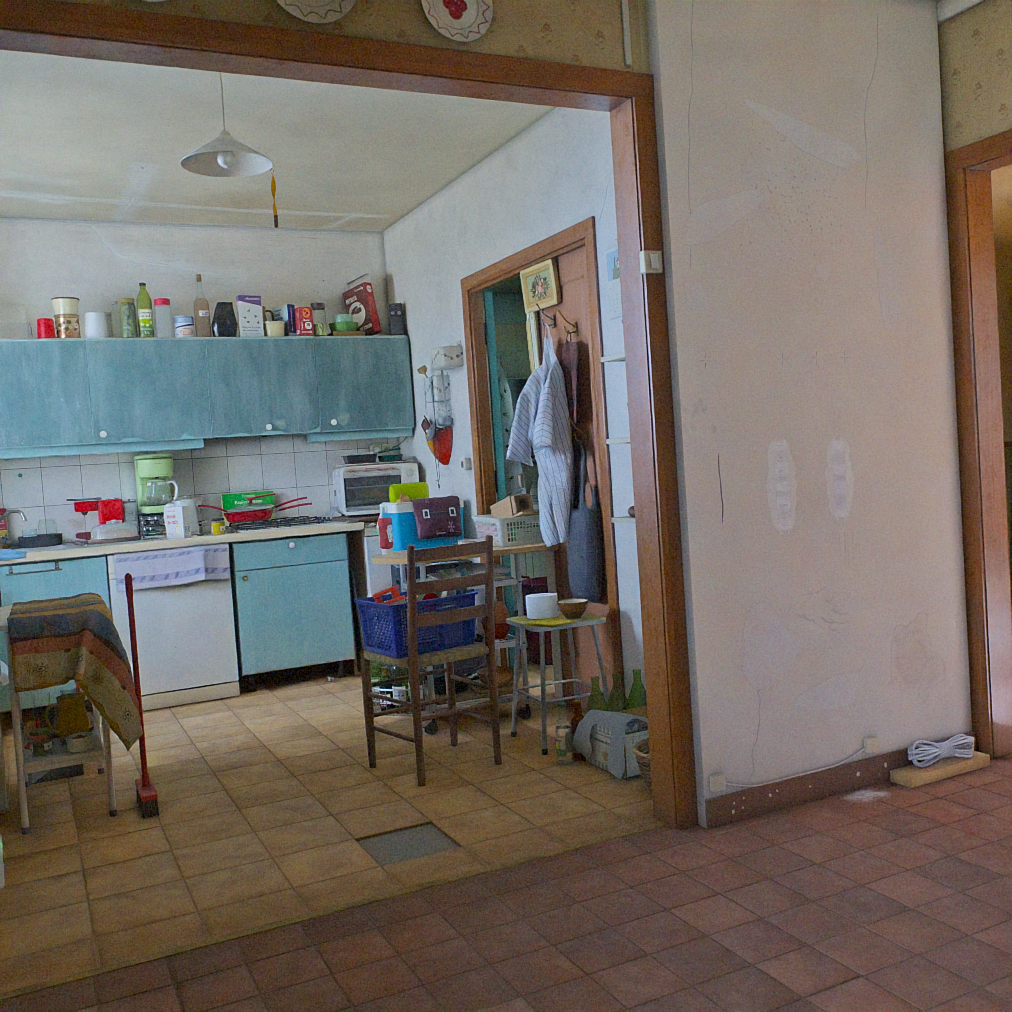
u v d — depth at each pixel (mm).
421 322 5865
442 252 5505
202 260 5851
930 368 3481
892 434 3406
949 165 3494
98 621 3497
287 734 4529
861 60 3331
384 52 2651
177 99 3897
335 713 4860
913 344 3445
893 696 3419
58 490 5522
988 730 3540
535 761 3878
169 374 5442
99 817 3570
